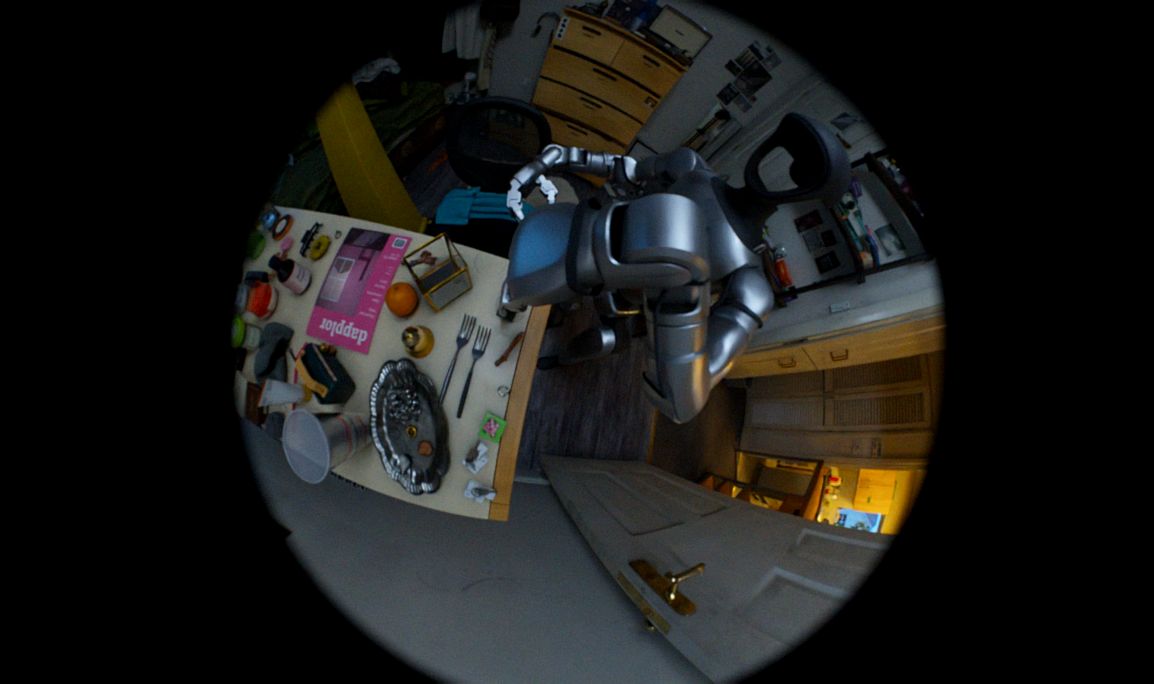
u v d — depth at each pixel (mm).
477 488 349
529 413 1141
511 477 400
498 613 206
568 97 868
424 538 330
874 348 529
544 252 141
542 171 366
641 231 105
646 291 162
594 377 1340
